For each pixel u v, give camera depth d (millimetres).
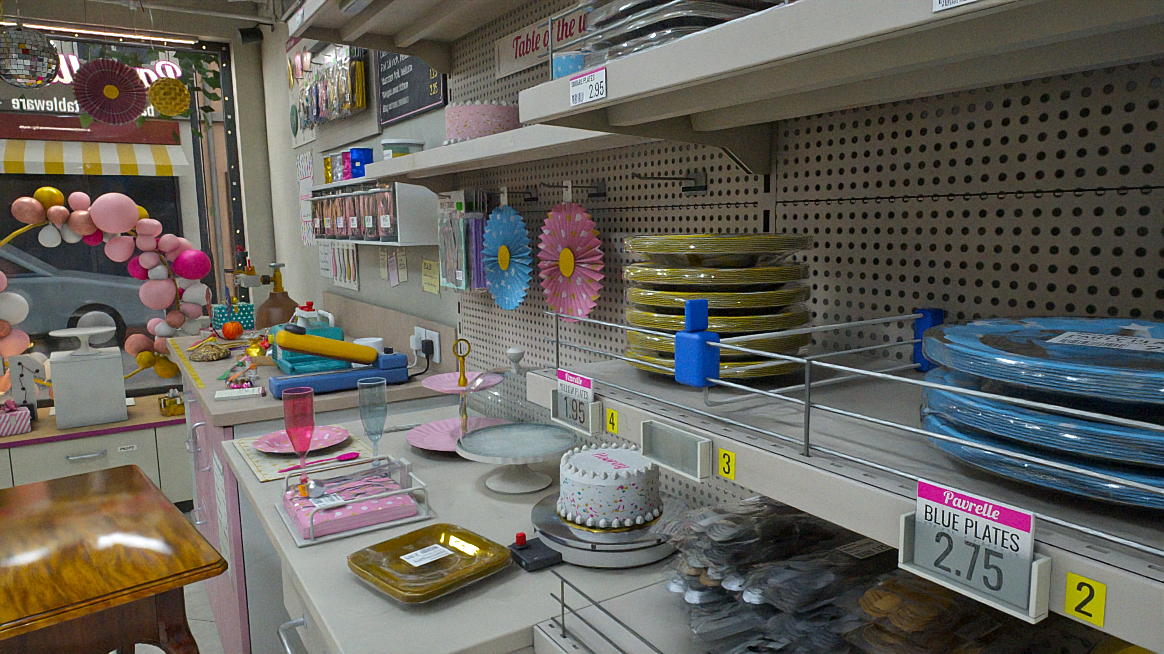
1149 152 608
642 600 886
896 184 801
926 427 484
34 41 3071
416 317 2238
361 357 1920
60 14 3448
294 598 1045
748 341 677
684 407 608
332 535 1074
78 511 1506
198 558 1283
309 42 2906
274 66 3657
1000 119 704
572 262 1242
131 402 3704
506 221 1429
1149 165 668
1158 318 672
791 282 778
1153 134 605
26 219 3353
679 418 600
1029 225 691
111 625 1234
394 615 862
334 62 2471
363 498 1086
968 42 474
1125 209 626
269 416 1762
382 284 2538
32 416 3372
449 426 1588
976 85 600
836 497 462
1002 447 419
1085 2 416
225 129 3958
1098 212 705
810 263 908
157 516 1472
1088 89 703
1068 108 655
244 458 1441
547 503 1082
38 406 3649
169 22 3676
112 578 1216
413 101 2112
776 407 629
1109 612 338
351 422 1702
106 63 3439
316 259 3288
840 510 460
